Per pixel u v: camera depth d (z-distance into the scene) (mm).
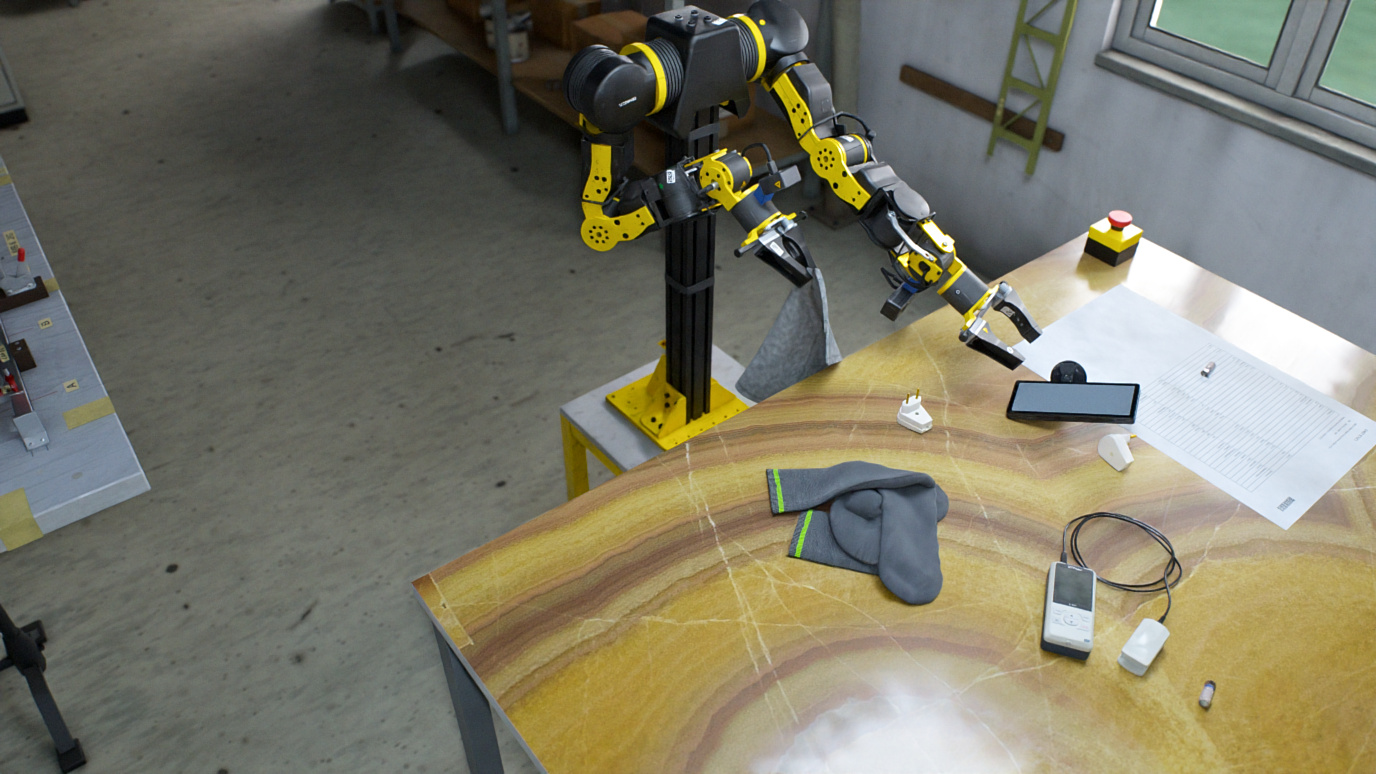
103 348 2869
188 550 2292
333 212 3467
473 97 4202
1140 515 1331
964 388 1531
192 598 2186
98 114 4080
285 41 4689
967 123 3020
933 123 3128
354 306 3039
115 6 5086
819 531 1294
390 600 2193
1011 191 2986
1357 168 2153
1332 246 2287
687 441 1434
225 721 1955
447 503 2418
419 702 1999
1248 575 1252
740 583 1239
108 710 1966
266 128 3973
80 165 3735
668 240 1709
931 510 1312
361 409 2677
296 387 2744
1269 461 1412
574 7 3971
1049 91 2684
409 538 2331
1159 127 2526
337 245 3303
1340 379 1558
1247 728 1084
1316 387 1542
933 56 3024
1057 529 1311
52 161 3761
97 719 1950
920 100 3134
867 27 3192
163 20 4919
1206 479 1383
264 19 4917
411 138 3906
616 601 1215
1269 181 2350
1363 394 1530
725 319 3005
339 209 3483
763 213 1450
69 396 1556
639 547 1282
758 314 3027
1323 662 1150
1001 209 3043
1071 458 1414
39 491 1396
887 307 1514
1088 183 2760
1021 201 2971
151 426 2615
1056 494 1360
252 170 3702
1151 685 1128
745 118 3475
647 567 1257
